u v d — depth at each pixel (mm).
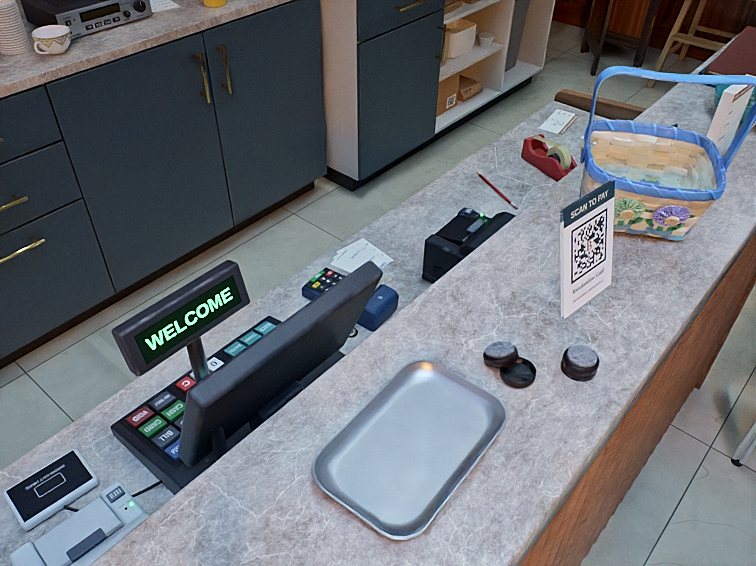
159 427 981
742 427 2012
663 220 879
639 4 3863
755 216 987
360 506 615
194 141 2253
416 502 619
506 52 3376
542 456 663
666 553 1706
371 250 1390
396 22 2565
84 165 1974
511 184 1595
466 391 716
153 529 598
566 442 676
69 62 1809
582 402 716
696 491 1843
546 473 648
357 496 623
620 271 885
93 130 1947
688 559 1694
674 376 1205
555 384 734
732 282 1294
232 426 867
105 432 1034
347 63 2549
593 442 677
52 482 944
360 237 1426
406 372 730
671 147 955
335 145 2845
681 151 956
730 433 1994
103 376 2127
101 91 1912
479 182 1600
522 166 1659
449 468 647
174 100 2117
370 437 674
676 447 1953
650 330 801
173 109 2130
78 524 807
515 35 3591
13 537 902
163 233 2328
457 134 3377
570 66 4049
